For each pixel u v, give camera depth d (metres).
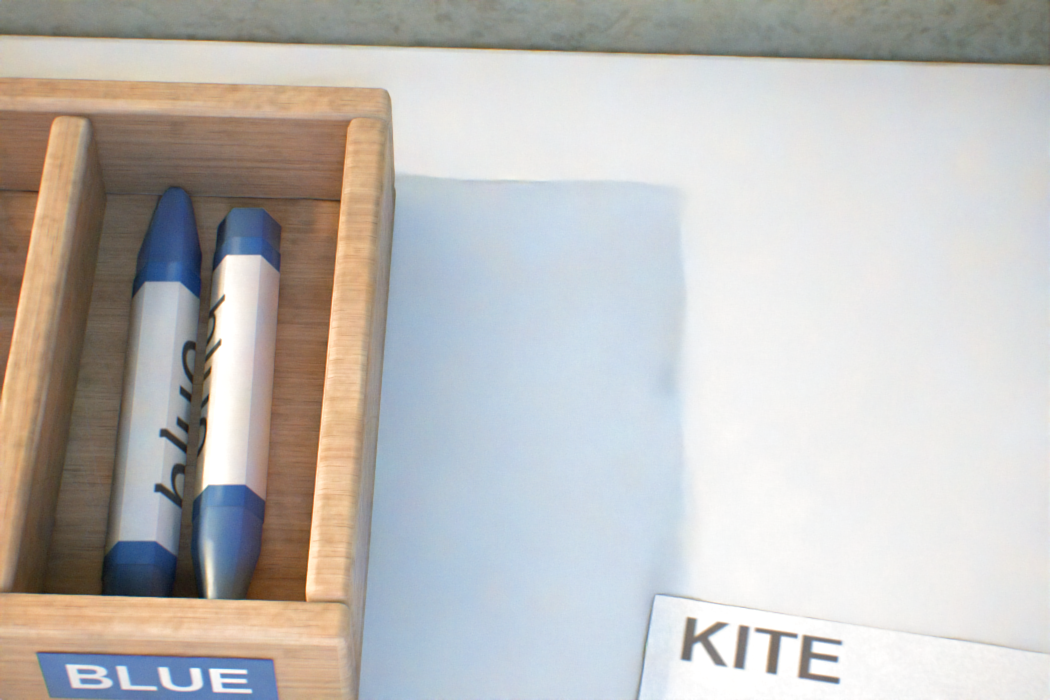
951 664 0.442
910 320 0.490
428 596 0.451
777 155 0.515
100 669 0.417
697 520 0.462
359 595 0.432
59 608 0.410
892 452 0.471
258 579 0.446
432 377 0.480
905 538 0.460
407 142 0.516
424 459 0.469
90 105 0.476
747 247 0.500
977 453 0.472
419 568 0.455
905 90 0.526
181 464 0.452
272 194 0.496
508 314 0.490
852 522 0.462
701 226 0.503
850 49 0.553
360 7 0.546
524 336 0.486
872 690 0.439
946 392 0.480
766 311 0.491
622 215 0.505
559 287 0.494
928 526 0.462
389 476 0.467
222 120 0.478
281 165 0.488
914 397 0.479
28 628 0.408
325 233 0.493
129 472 0.446
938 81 0.528
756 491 0.466
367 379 0.440
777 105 0.523
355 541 0.420
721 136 0.518
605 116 0.521
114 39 0.532
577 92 0.524
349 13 0.547
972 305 0.492
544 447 0.471
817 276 0.496
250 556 0.440
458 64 0.529
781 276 0.496
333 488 0.425
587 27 0.549
